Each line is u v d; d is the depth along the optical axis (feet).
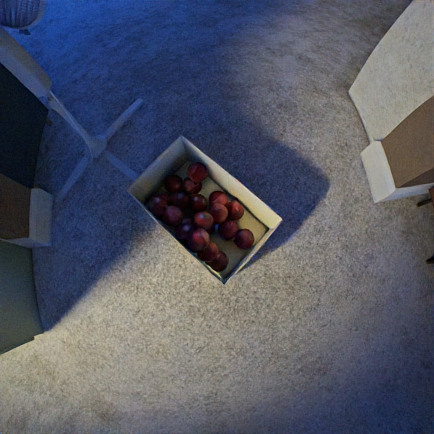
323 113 3.434
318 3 4.346
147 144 3.437
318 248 2.968
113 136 3.513
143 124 3.527
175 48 3.934
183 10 4.356
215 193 2.959
